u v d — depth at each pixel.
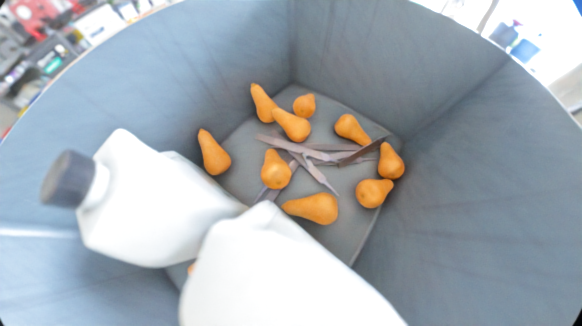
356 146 0.359
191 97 0.243
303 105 0.362
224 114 0.339
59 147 0.087
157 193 0.090
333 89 0.418
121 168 0.075
